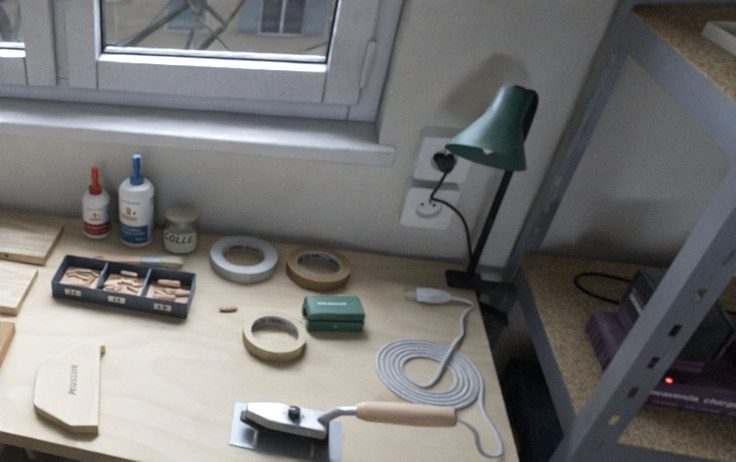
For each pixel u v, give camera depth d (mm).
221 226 1331
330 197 1220
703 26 805
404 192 1158
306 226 1272
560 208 1103
